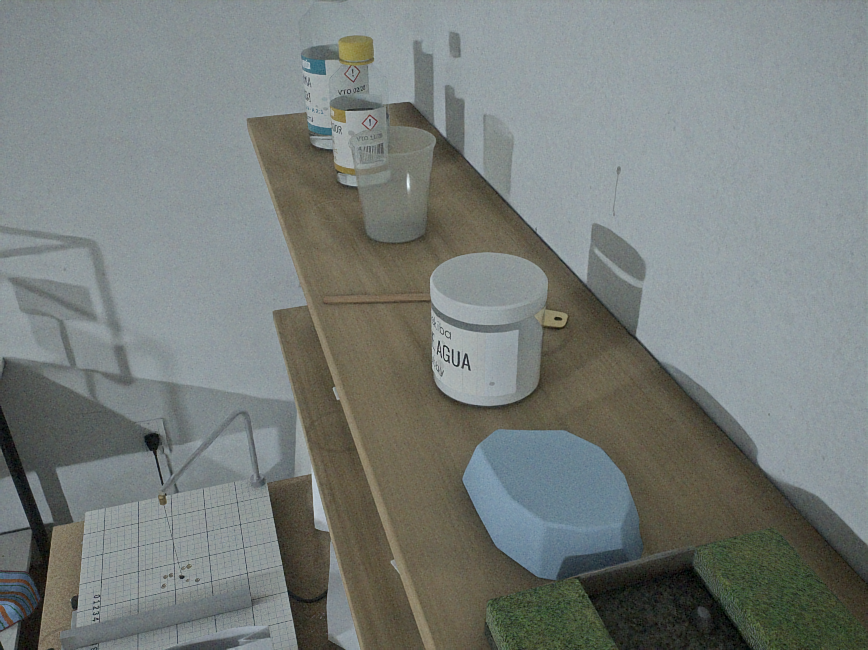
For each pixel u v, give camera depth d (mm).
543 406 524
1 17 1614
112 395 2105
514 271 518
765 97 418
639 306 581
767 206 431
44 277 1900
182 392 2159
